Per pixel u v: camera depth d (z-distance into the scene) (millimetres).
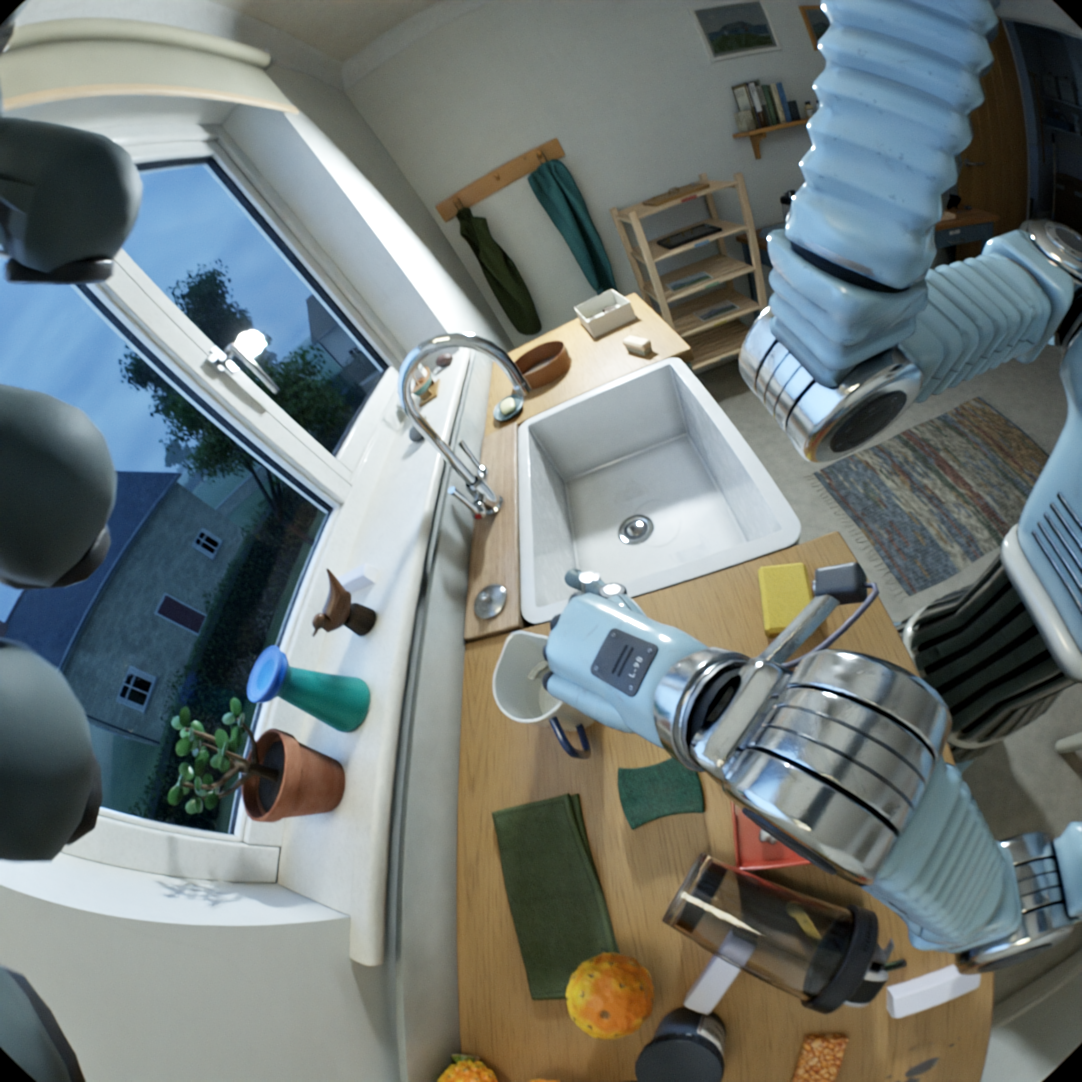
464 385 1090
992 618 299
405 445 866
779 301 157
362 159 893
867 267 95
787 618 368
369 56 771
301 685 365
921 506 1059
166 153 369
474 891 359
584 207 1364
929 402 1235
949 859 70
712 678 158
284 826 368
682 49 804
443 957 292
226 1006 111
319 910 262
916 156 52
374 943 241
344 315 933
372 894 275
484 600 603
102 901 102
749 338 200
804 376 171
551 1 660
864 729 83
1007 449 918
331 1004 181
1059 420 782
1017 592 246
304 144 608
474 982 279
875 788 72
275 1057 101
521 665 446
